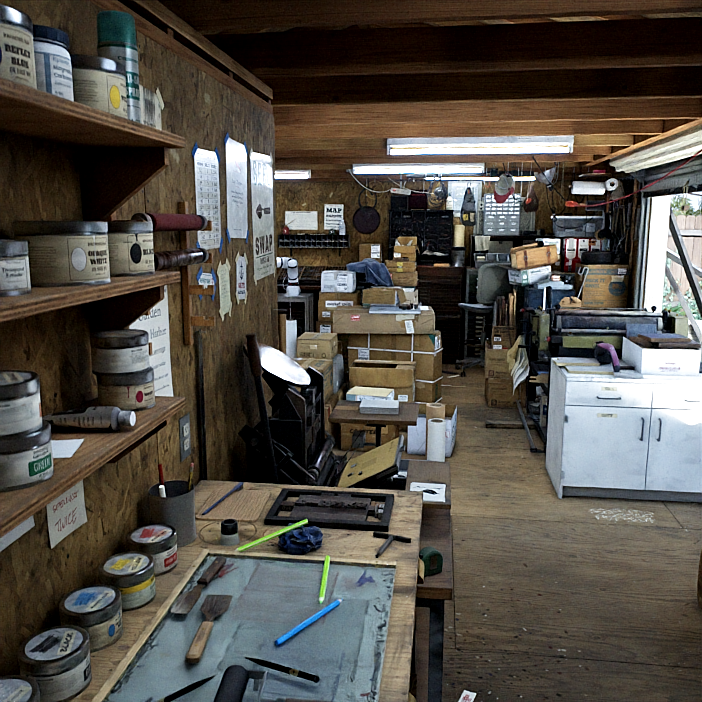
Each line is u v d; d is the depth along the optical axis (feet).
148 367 4.058
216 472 6.744
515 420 18.509
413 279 20.481
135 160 4.015
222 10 5.807
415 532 5.177
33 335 3.654
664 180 17.494
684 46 7.186
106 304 4.197
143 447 5.056
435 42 7.500
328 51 7.664
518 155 17.142
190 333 5.770
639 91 9.144
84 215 4.115
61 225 3.153
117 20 3.741
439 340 18.924
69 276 3.205
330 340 17.188
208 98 6.254
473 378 23.477
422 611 8.377
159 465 5.076
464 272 26.908
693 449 12.697
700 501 13.095
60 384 3.926
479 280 22.814
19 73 2.625
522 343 17.718
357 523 5.209
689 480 12.808
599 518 12.387
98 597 3.855
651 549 11.218
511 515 12.513
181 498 4.894
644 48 7.239
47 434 2.925
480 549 11.212
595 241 22.536
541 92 9.305
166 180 5.354
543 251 21.493
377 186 26.764
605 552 11.114
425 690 6.964
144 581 4.159
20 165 3.506
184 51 5.699
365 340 19.408
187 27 5.751
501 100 9.399
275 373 7.043
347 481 7.217
